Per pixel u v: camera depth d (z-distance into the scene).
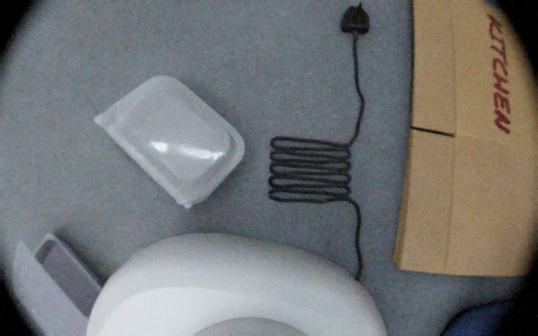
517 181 0.388
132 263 0.244
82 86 0.436
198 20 0.450
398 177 0.414
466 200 0.385
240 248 0.264
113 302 0.218
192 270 0.227
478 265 0.371
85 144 0.422
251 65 0.439
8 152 0.421
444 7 0.431
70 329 0.330
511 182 0.388
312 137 0.423
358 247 0.394
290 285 0.226
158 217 0.407
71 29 0.452
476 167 0.392
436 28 0.425
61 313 0.328
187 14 0.452
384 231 0.403
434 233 0.380
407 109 0.429
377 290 0.391
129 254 0.399
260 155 0.419
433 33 0.423
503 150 0.395
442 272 0.372
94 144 0.422
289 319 0.214
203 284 0.219
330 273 0.253
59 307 0.326
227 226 0.405
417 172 0.392
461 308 0.385
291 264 0.250
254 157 0.419
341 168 0.410
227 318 0.214
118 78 0.437
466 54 0.417
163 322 0.213
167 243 0.270
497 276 0.369
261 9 0.453
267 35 0.446
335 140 0.422
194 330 0.212
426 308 0.387
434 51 0.418
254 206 0.409
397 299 0.389
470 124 0.400
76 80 0.437
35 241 0.401
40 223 0.405
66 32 0.451
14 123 0.428
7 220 0.405
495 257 0.373
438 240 0.378
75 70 0.440
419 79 0.411
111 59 0.442
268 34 0.446
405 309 0.387
